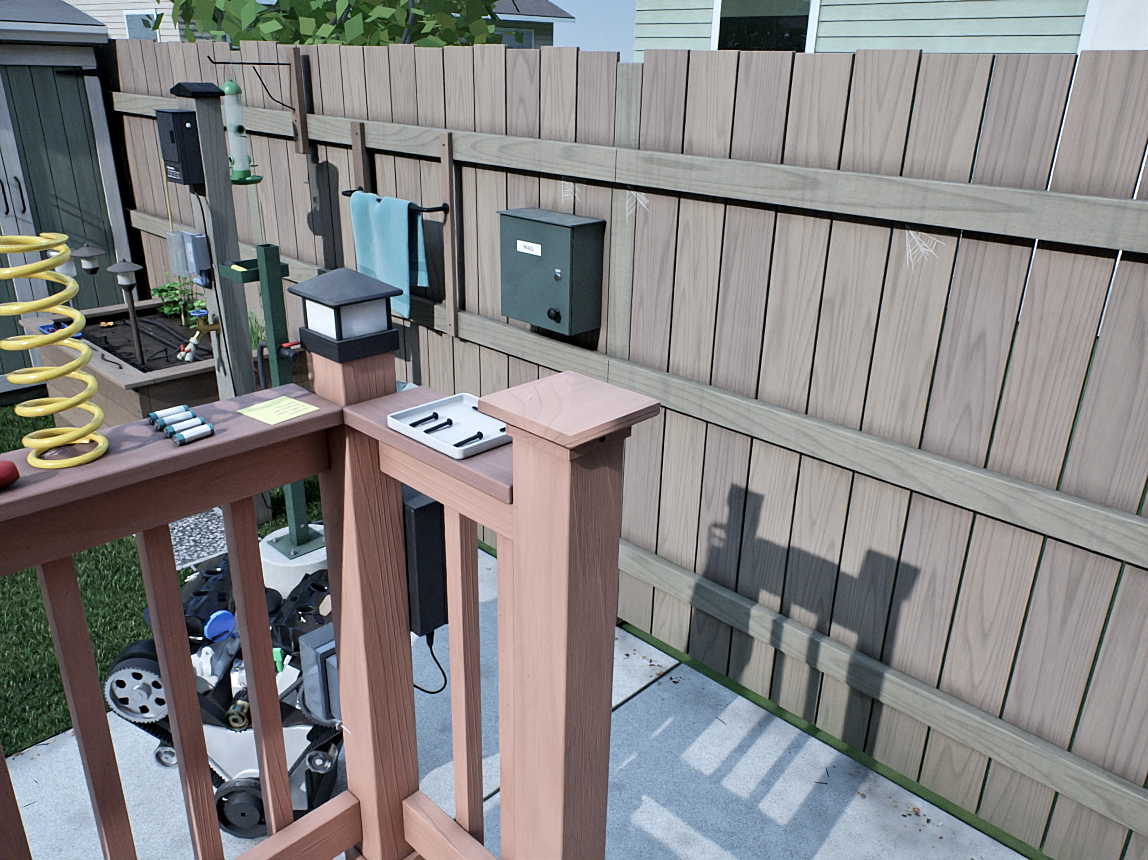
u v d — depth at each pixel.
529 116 2.703
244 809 1.973
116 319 4.406
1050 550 1.957
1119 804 1.961
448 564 1.315
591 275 2.628
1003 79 1.779
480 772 1.467
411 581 1.406
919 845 2.224
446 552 1.310
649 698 2.706
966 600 2.124
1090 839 2.069
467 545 1.293
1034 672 2.056
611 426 0.924
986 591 2.084
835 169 2.070
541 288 2.659
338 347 1.191
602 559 1.024
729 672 2.730
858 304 2.117
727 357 2.422
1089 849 2.078
